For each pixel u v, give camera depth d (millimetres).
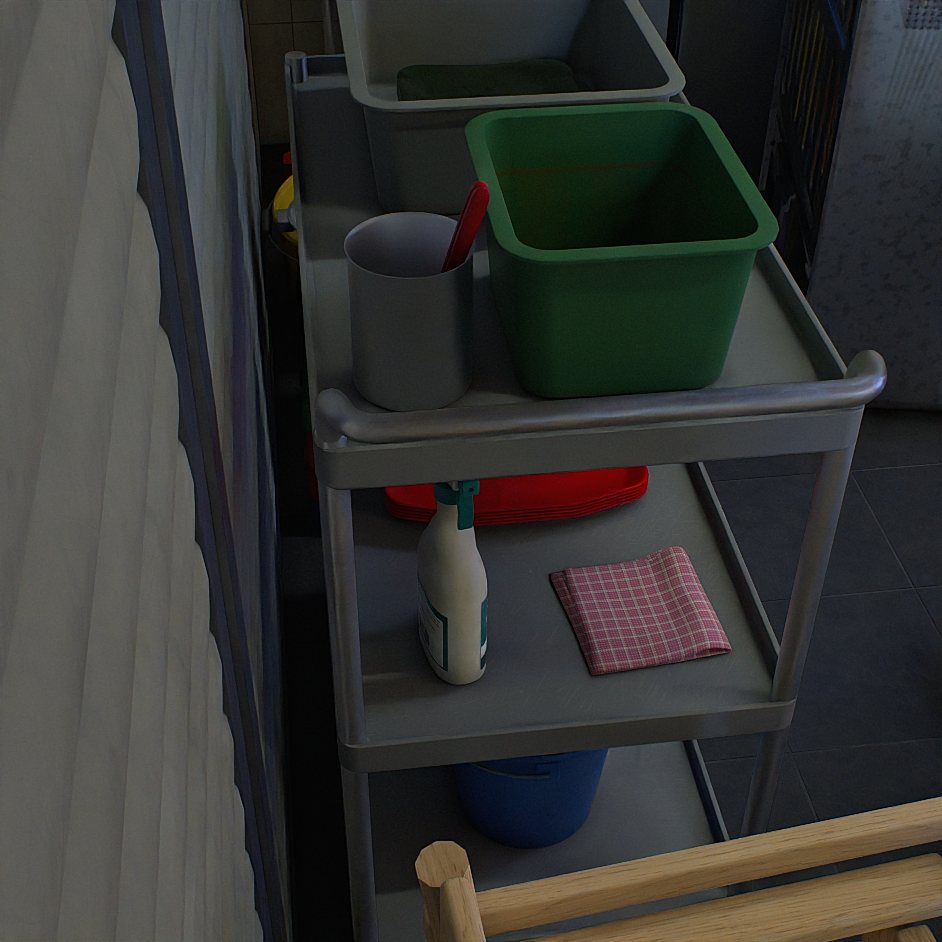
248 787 1043
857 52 2130
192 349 910
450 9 1591
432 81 1571
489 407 1003
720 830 1648
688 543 1544
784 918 928
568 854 1641
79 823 399
